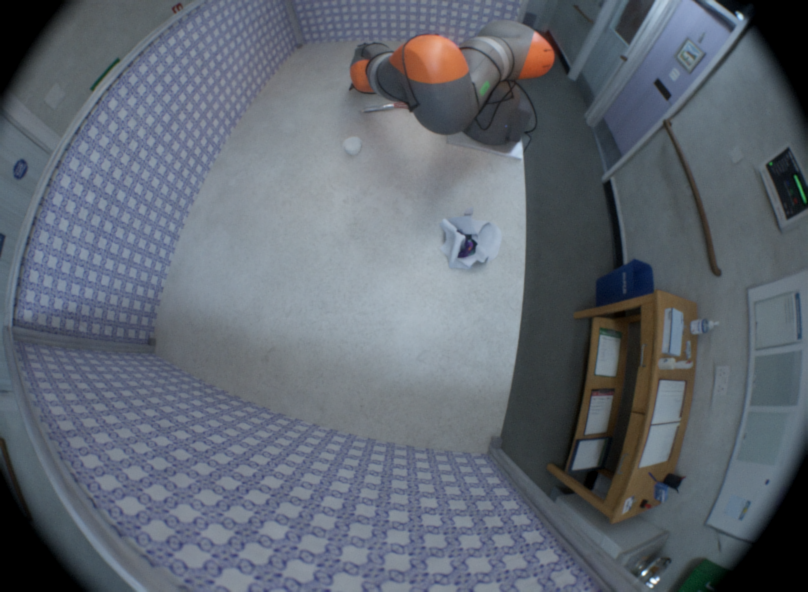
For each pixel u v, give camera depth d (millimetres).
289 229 777
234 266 753
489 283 727
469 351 685
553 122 1960
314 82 965
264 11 676
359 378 673
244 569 122
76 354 310
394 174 816
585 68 1894
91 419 185
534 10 2255
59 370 203
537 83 2125
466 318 706
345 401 658
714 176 612
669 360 670
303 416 647
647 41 758
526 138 1892
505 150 822
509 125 765
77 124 205
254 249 765
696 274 813
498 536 252
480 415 642
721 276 623
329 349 692
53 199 217
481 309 711
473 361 678
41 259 209
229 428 445
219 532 160
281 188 816
